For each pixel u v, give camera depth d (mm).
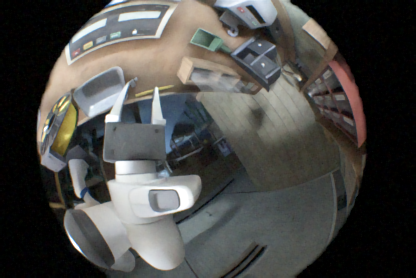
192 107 2263
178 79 347
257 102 1078
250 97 1127
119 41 71
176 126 2696
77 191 142
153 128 121
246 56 325
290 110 762
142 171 94
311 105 507
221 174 6094
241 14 70
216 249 1139
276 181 1150
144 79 255
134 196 66
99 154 845
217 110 1680
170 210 68
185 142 4669
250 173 1549
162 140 126
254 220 1530
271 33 141
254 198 2430
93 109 171
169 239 72
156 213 65
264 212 1568
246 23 108
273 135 1051
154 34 110
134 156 97
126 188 67
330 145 358
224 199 3640
